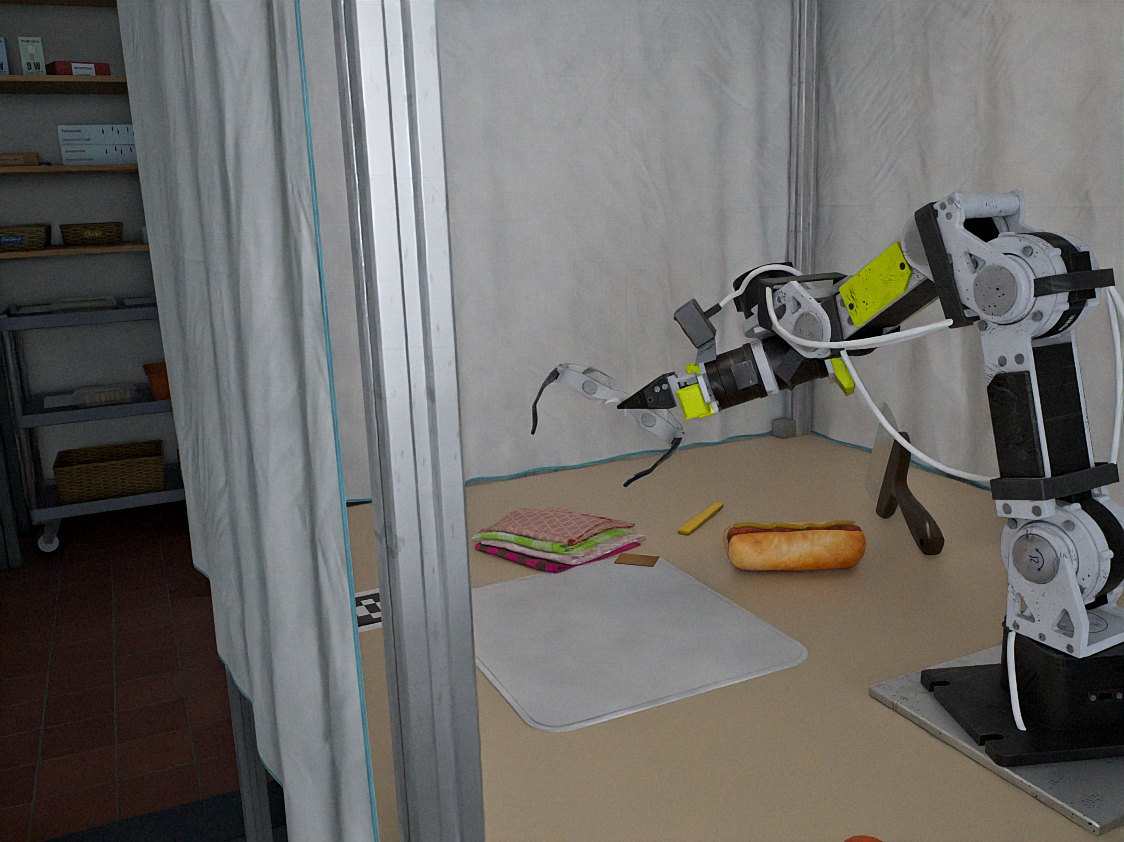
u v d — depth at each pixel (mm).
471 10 1304
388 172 345
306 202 349
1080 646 705
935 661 869
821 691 826
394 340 358
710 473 1444
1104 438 1174
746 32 1486
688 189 1502
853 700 810
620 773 721
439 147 351
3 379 3397
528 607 1004
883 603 990
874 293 833
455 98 1324
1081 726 724
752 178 1538
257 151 449
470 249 1375
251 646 719
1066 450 734
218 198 604
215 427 781
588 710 805
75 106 3360
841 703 806
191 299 778
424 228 355
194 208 726
